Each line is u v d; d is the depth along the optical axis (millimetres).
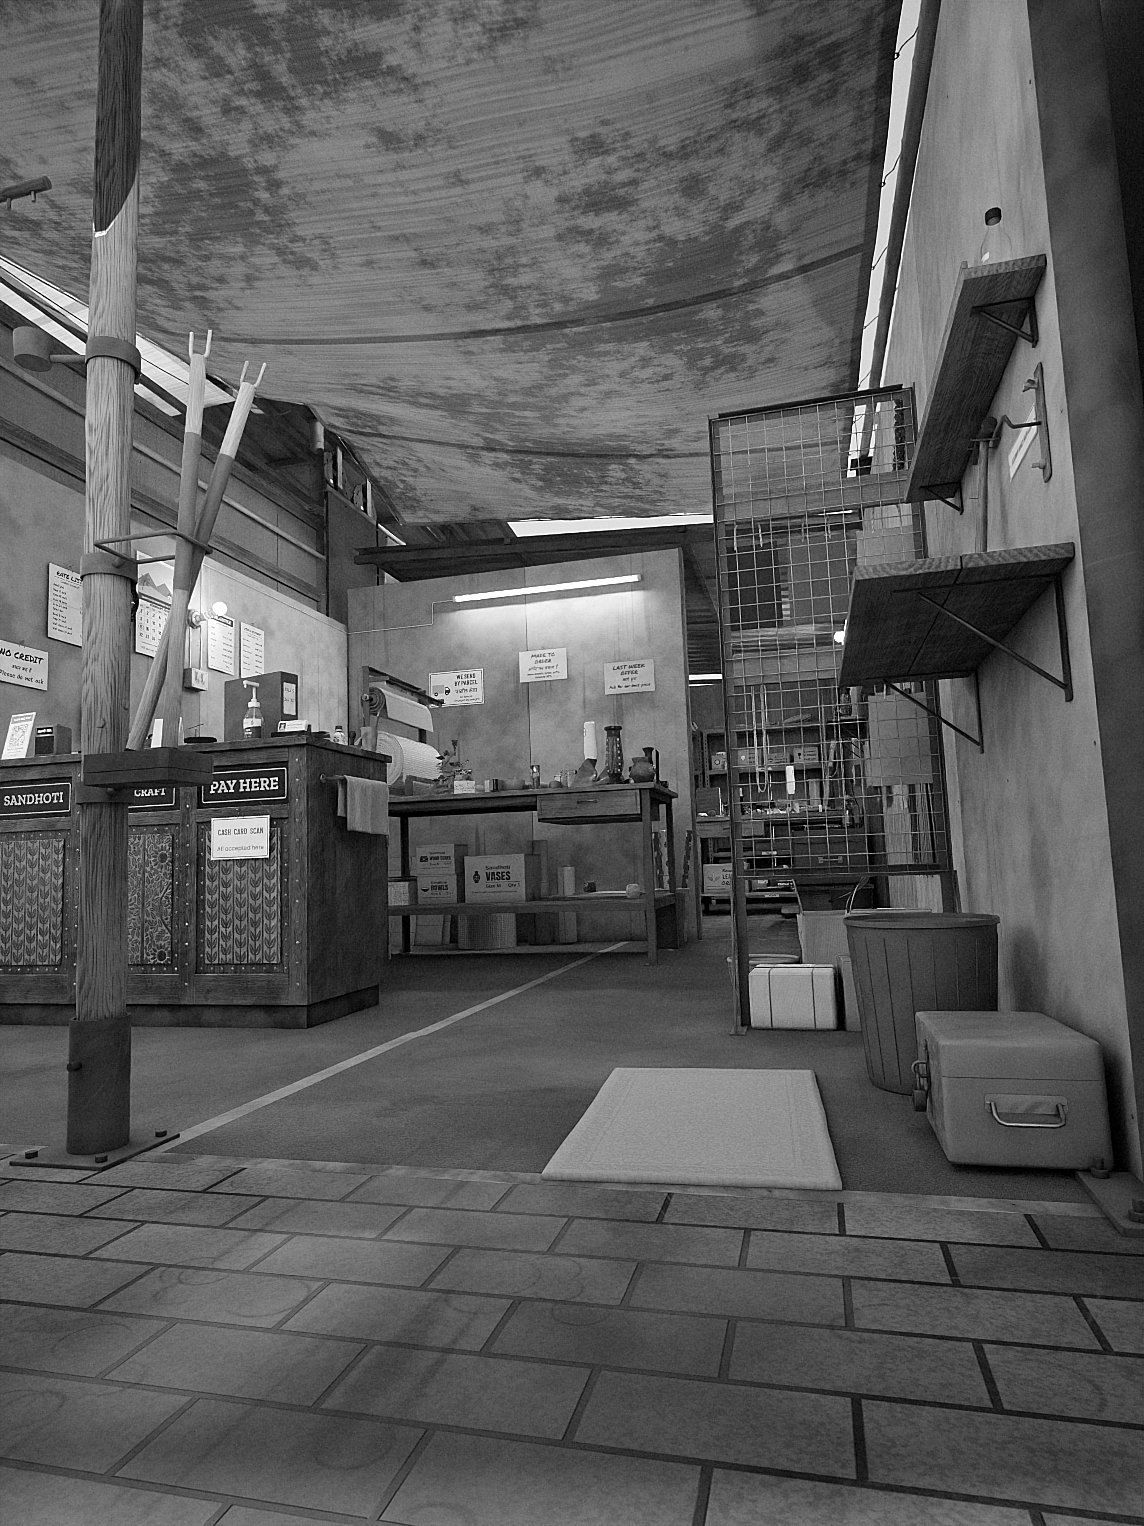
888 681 2161
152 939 2784
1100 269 1193
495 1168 1350
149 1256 1076
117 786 1464
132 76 1702
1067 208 1222
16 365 3542
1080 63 1224
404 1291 963
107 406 1610
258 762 2742
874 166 2716
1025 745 1645
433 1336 868
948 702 2480
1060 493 1336
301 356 3841
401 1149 1458
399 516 6560
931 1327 853
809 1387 763
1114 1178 1189
